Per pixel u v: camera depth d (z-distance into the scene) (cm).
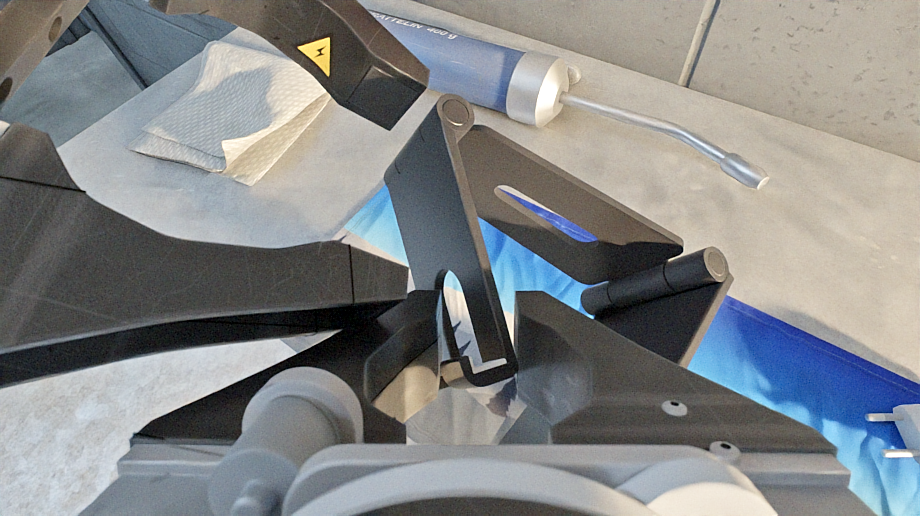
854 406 28.6
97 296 7.6
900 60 35.0
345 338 11.0
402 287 11.4
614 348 10.4
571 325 11.8
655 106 44.7
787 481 6.6
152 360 34.1
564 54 50.2
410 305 13.3
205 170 44.6
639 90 46.1
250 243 39.4
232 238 39.8
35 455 30.9
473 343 32.7
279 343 34.1
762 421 7.6
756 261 34.7
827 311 32.2
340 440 6.6
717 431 7.4
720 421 7.6
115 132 48.8
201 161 44.1
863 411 28.4
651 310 18.5
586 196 16.3
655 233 16.9
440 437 29.5
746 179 33.8
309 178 43.0
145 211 42.3
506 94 41.4
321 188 42.2
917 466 26.6
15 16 9.4
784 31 38.1
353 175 42.8
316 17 14.4
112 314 7.6
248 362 33.4
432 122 14.4
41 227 7.5
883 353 30.3
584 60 49.4
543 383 12.2
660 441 7.1
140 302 7.9
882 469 26.6
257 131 42.0
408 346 11.9
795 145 40.7
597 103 40.3
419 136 15.2
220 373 33.1
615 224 17.1
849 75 37.6
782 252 35.0
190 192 43.2
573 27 48.9
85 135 49.0
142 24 119.2
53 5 9.9
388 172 17.7
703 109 44.0
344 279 10.5
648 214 37.8
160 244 8.5
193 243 8.8
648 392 8.5
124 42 138.0
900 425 26.9
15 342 6.7
